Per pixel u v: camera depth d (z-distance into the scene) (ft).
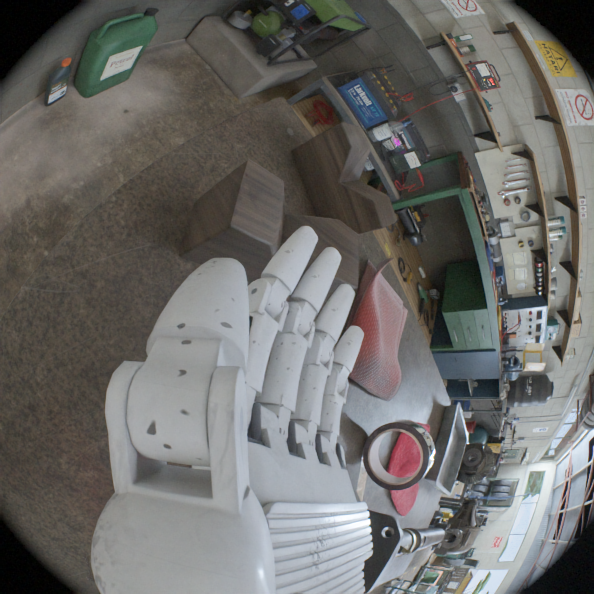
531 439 13.804
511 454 17.072
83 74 1.785
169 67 3.164
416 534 0.946
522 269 6.514
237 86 4.011
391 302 1.378
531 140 3.871
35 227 1.984
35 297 0.374
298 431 0.312
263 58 3.735
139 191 0.564
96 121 2.429
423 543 0.948
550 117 2.966
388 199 0.958
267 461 0.216
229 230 0.481
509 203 5.379
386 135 4.386
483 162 5.099
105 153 2.612
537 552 7.937
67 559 0.215
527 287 6.802
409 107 5.086
